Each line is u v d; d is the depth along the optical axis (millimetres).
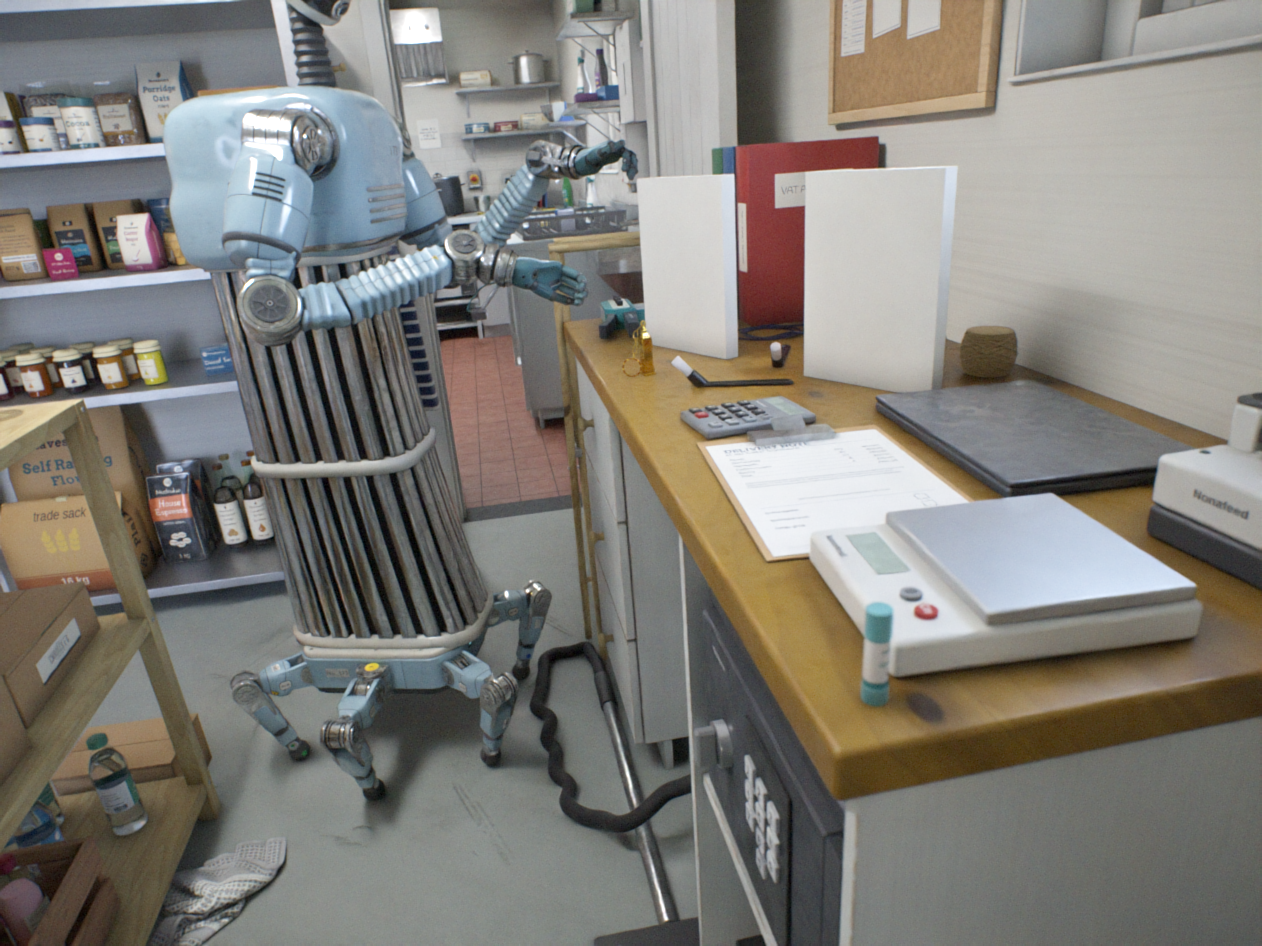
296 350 1524
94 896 1345
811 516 784
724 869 1152
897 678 546
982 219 1296
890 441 960
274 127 1240
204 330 2649
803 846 676
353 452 1595
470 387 4910
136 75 2290
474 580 1835
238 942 1419
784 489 849
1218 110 865
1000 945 591
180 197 1411
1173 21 1054
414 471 1665
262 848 1607
